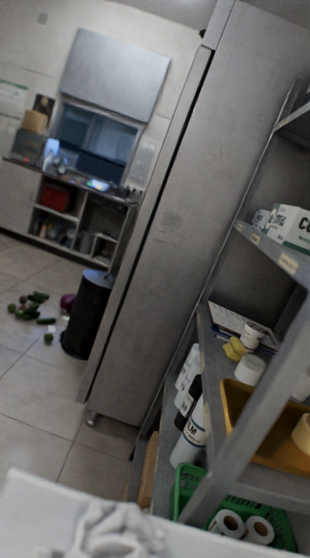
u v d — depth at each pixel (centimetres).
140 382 156.4
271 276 136.1
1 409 158.0
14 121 397.5
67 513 42.3
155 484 89.1
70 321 220.6
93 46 358.9
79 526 37.5
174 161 124.5
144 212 131.4
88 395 162.4
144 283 140.6
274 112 116.5
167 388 133.6
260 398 47.2
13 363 192.7
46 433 155.8
